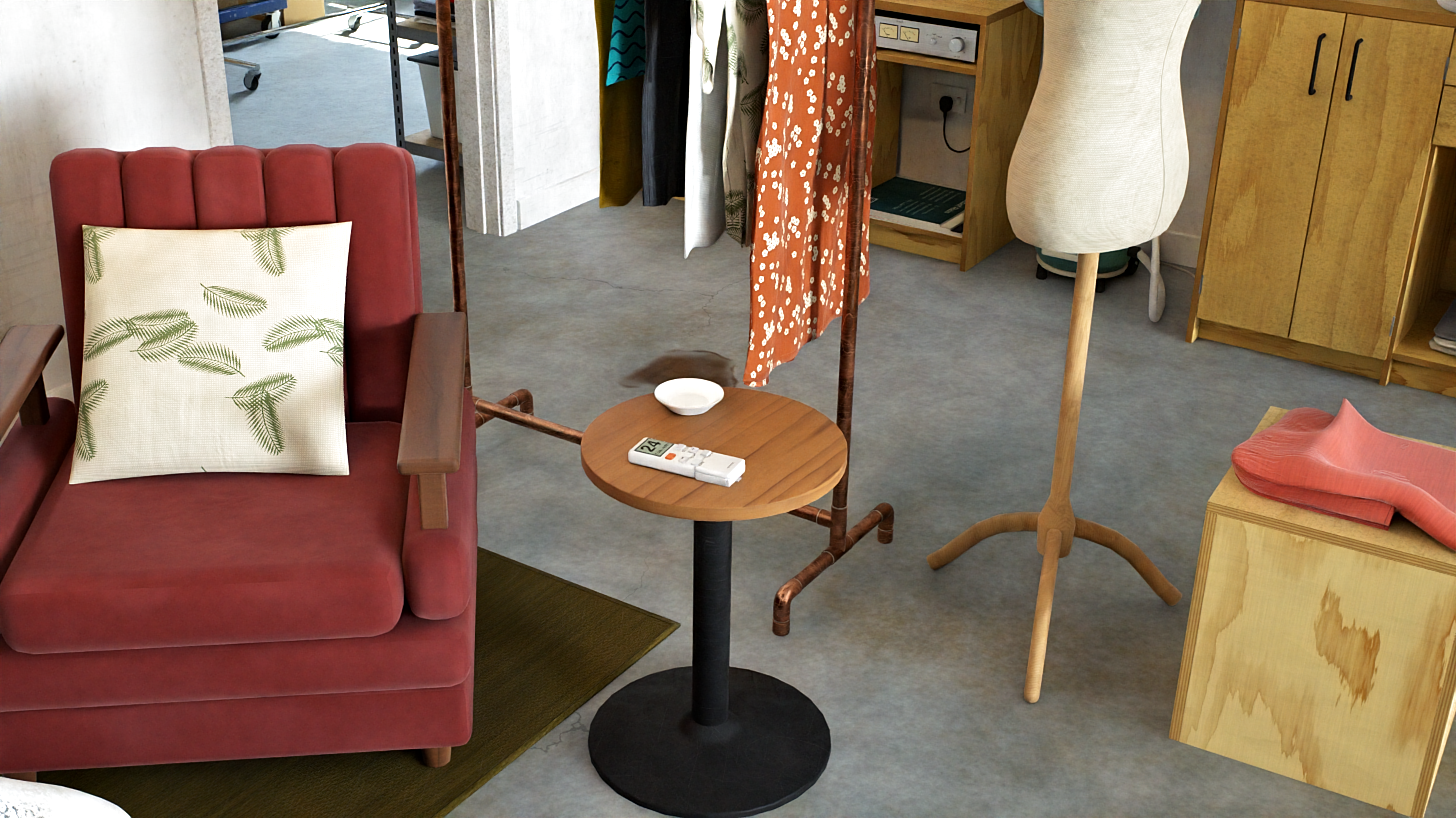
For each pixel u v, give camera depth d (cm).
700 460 237.8
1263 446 257.3
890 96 496.9
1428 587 242.1
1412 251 386.6
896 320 434.0
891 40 458.6
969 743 272.5
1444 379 396.3
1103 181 253.2
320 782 259.8
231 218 277.5
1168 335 427.9
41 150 349.8
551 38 483.7
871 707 281.0
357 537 249.4
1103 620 306.4
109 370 263.1
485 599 308.2
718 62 272.7
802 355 412.8
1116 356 415.3
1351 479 246.8
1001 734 274.8
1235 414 386.2
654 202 279.2
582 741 271.3
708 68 259.1
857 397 391.3
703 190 278.9
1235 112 395.8
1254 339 419.0
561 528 333.7
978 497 348.1
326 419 266.0
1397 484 245.3
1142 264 474.3
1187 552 329.1
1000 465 361.3
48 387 366.5
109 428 261.3
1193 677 267.8
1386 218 385.3
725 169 274.1
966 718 278.6
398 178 280.2
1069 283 459.9
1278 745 264.6
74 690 244.4
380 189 279.2
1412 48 368.8
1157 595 314.5
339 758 265.2
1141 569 304.4
